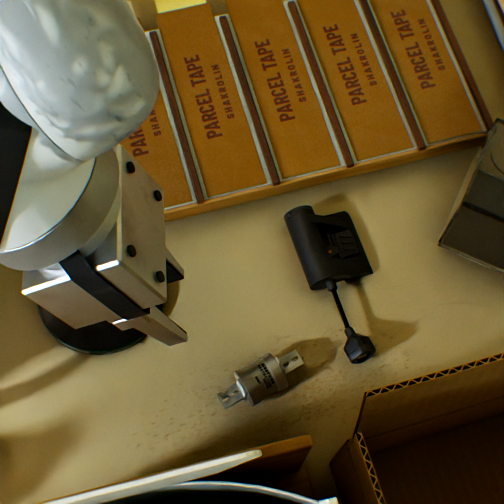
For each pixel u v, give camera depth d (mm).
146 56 321
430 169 679
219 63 680
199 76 675
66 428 602
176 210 637
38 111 301
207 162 649
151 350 623
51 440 599
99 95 303
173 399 611
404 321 634
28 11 273
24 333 626
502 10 724
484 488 588
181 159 650
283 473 572
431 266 650
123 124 322
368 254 652
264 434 603
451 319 635
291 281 643
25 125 304
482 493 586
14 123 302
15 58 288
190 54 682
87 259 389
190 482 379
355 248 644
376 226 660
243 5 700
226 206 654
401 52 687
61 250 366
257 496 473
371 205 667
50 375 615
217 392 613
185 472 326
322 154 653
